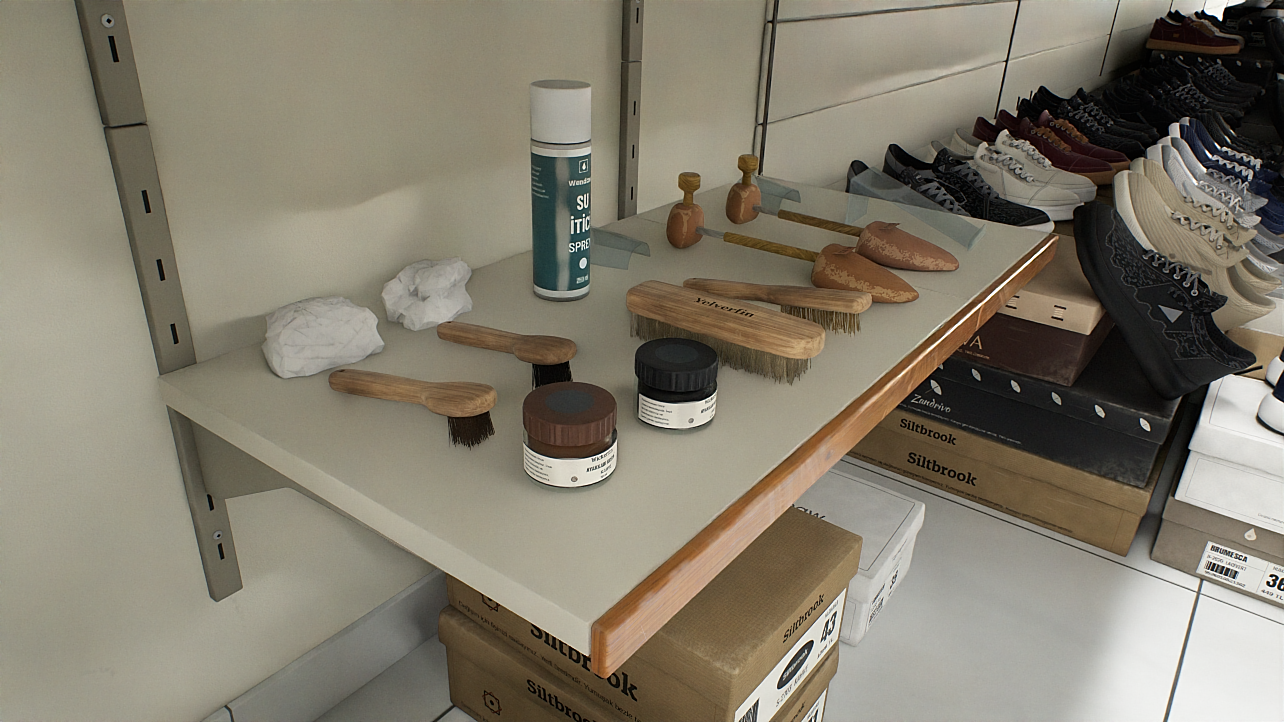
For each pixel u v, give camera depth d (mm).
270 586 808
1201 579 1150
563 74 925
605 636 429
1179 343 1082
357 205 765
